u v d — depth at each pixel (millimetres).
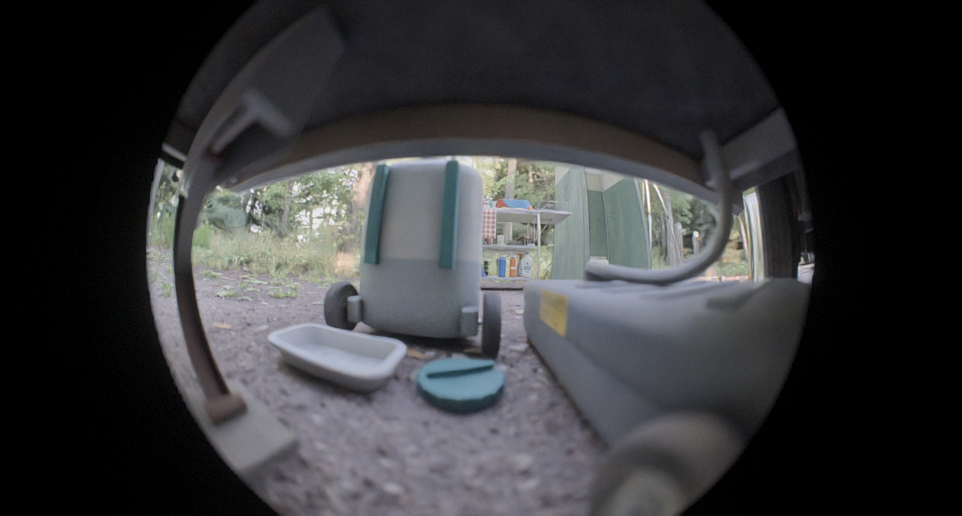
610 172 228
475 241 515
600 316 187
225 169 84
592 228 3022
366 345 355
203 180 61
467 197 507
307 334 334
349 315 451
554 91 167
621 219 2601
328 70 90
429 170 503
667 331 95
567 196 2620
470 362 346
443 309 468
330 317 403
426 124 198
